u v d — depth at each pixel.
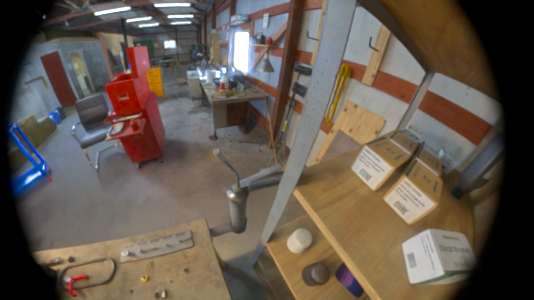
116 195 1.368
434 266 0.092
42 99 1.928
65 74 2.813
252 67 2.524
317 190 0.257
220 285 0.361
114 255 0.349
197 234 0.490
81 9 1.994
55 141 1.876
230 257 1.108
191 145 2.289
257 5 1.964
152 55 7.186
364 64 0.924
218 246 1.174
